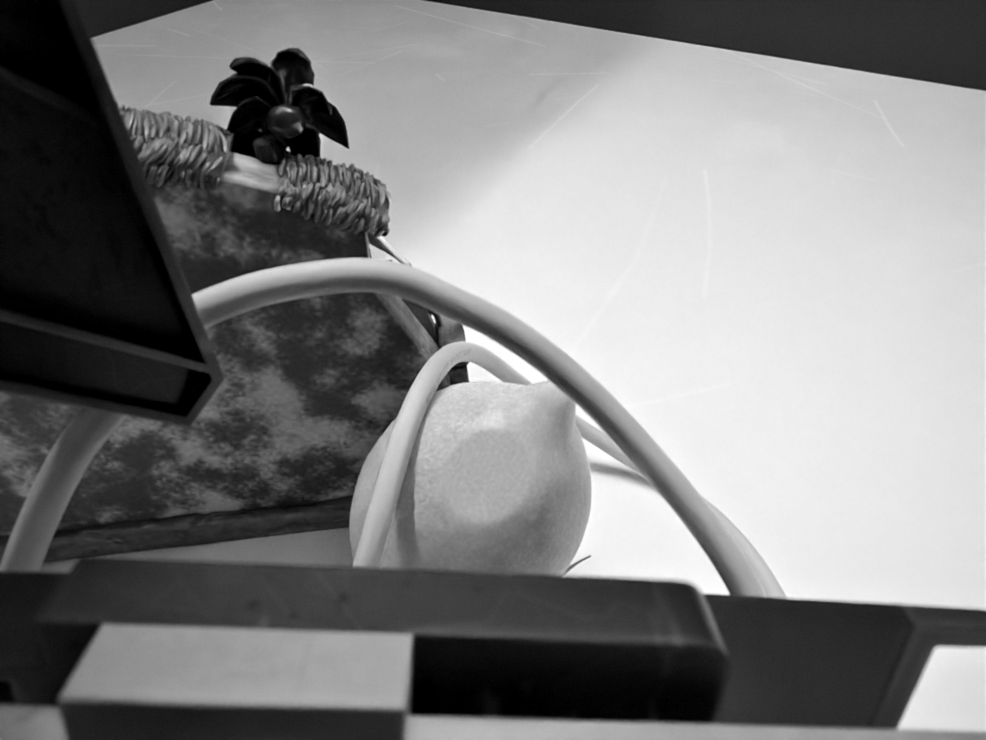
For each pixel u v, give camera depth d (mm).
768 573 223
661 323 327
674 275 357
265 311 187
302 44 626
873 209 407
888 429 277
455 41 633
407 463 163
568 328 325
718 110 516
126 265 99
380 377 207
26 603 61
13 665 55
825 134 485
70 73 84
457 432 165
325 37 641
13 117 83
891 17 548
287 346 195
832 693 79
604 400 129
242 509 233
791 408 286
